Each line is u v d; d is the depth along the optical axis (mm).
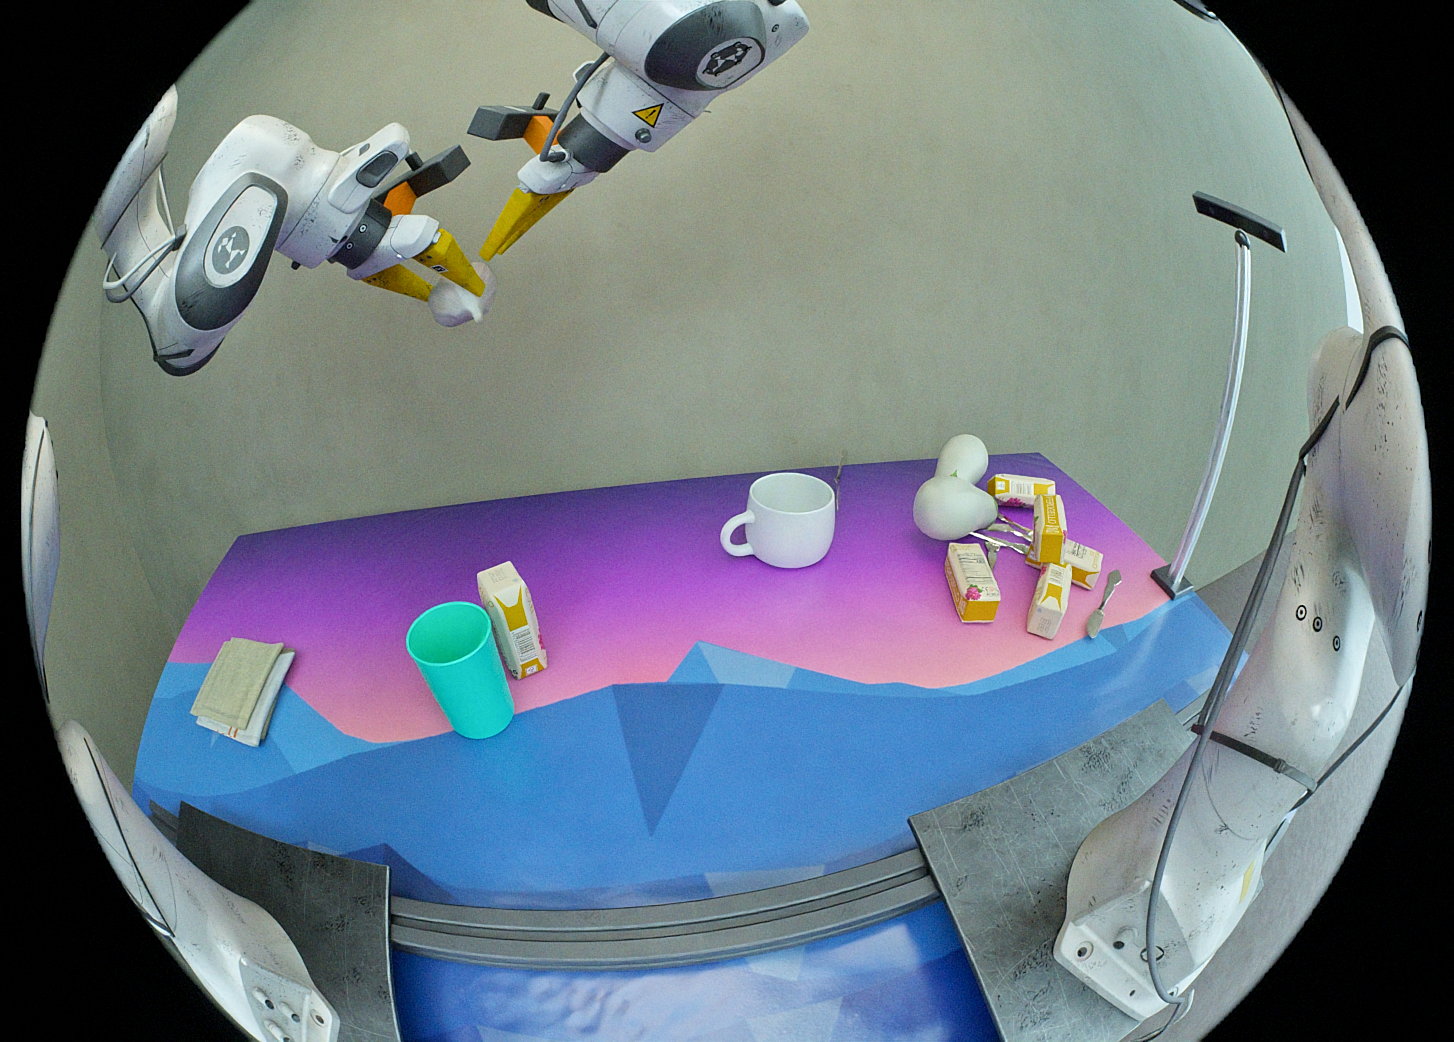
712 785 401
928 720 448
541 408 775
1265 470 1428
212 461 634
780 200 688
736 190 670
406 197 342
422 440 751
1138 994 126
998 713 446
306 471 714
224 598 538
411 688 464
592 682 492
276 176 195
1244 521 1542
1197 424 1128
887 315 812
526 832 352
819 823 369
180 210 346
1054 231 773
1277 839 167
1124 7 382
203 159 313
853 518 730
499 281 665
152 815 166
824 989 247
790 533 606
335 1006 131
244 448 652
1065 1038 129
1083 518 732
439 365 702
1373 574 50
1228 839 126
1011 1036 152
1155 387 1016
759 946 259
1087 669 478
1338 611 98
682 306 745
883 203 713
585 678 495
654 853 347
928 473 842
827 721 455
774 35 264
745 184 667
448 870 309
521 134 341
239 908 134
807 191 687
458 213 596
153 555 649
